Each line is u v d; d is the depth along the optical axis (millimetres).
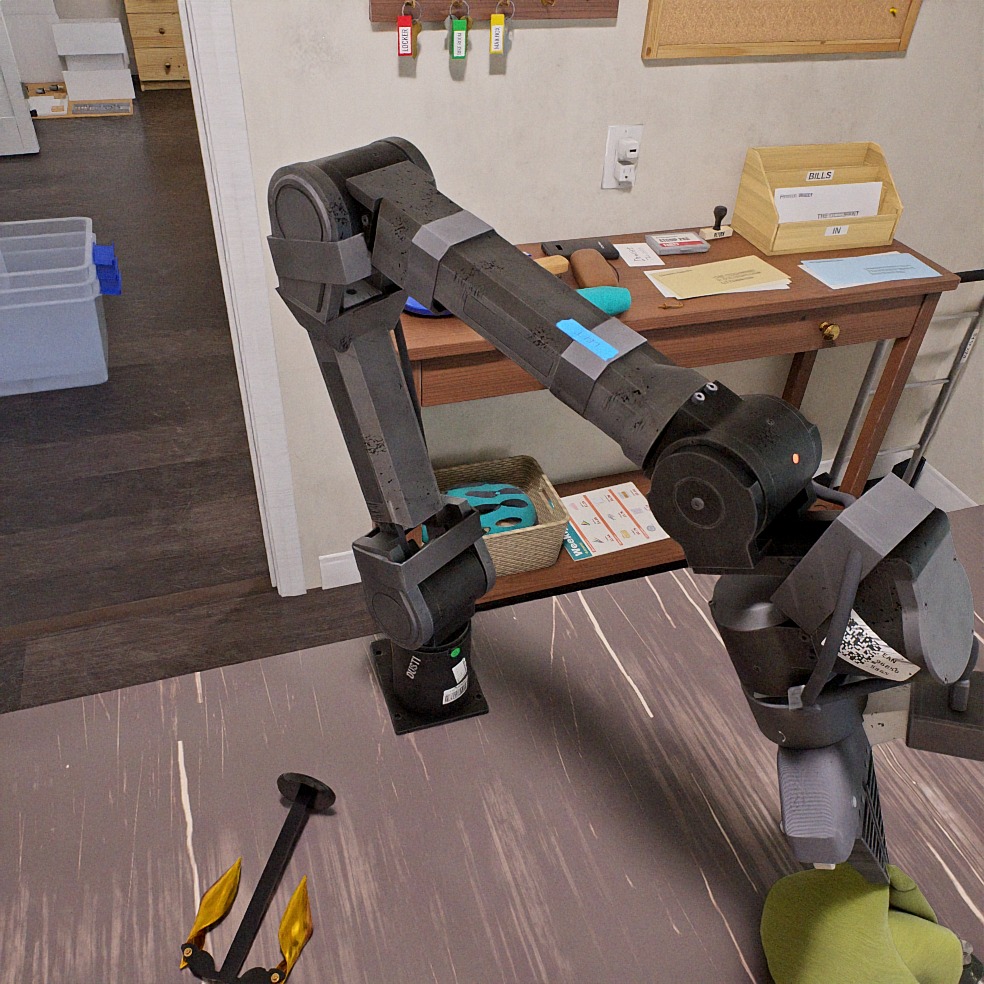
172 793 650
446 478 1870
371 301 550
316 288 508
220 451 2421
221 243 1497
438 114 1455
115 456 2381
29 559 2054
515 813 650
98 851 612
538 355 440
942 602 377
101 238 3502
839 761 439
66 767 662
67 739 682
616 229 1703
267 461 1757
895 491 386
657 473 409
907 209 1913
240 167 1392
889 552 366
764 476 386
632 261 1609
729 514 392
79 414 2531
